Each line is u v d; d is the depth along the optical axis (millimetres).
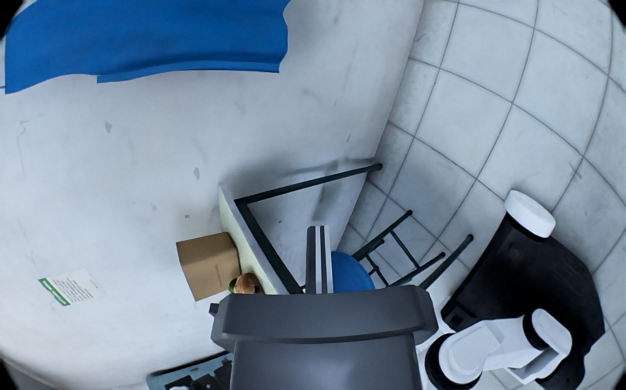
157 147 476
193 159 566
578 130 309
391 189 1036
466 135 682
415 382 63
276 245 1059
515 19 350
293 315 91
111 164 407
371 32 611
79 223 398
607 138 207
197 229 719
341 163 964
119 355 810
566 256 342
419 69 755
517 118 499
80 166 340
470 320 577
